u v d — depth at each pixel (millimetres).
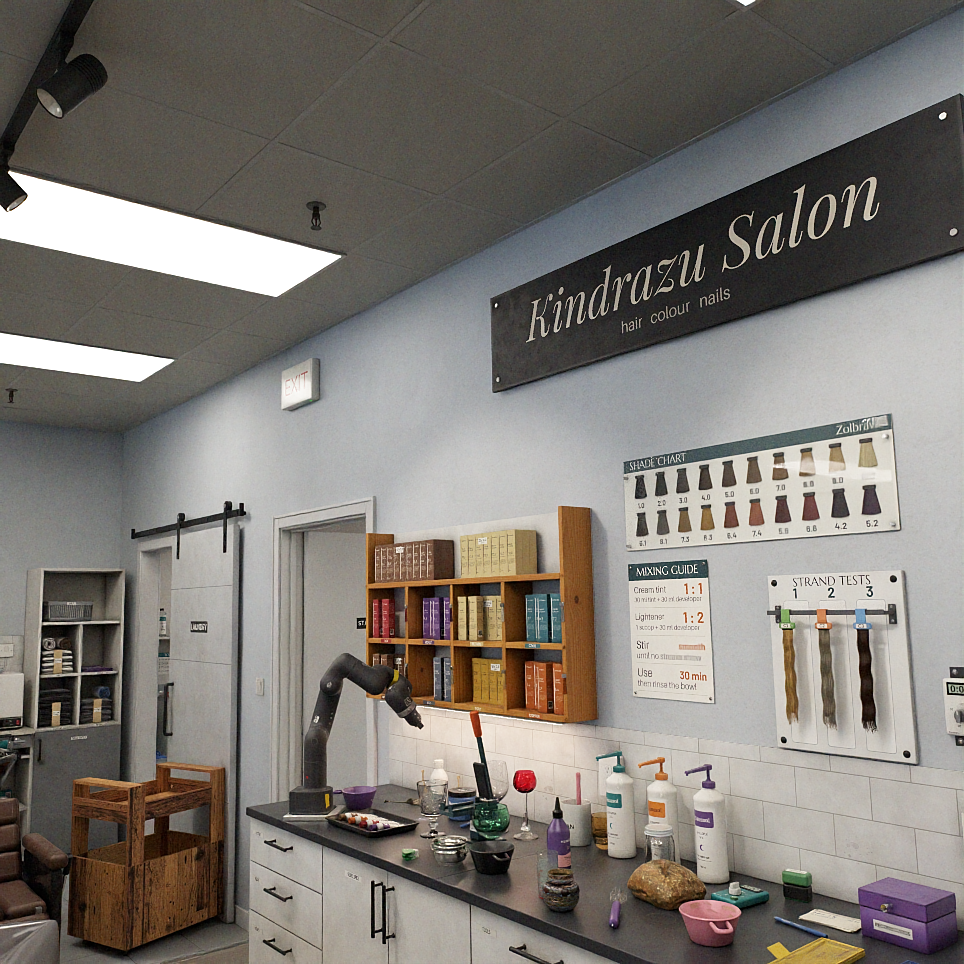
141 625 6296
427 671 3502
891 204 2166
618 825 2576
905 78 2191
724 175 2597
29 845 4051
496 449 3331
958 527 2026
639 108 2500
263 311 4140
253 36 2153
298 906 3015
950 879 1983
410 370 3816
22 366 4981
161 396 5734
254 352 4798
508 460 3273
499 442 3320
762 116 2508
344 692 4757
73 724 6104
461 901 2343
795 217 2370
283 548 4658
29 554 6356
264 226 3222
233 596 4952
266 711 4669
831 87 2346
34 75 2268
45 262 3513
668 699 2633
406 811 3212
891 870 2086
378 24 2118
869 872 2126
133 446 6655
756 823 2370
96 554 6636
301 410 4579
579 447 2990
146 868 4409
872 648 2146
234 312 4147
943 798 2006
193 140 2626
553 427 3096
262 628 4769
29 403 5858
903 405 2142
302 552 4723
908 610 2102
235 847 4855
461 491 3482
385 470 3920
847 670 2191
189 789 4981
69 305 4009
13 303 3967
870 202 2208
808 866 2248
